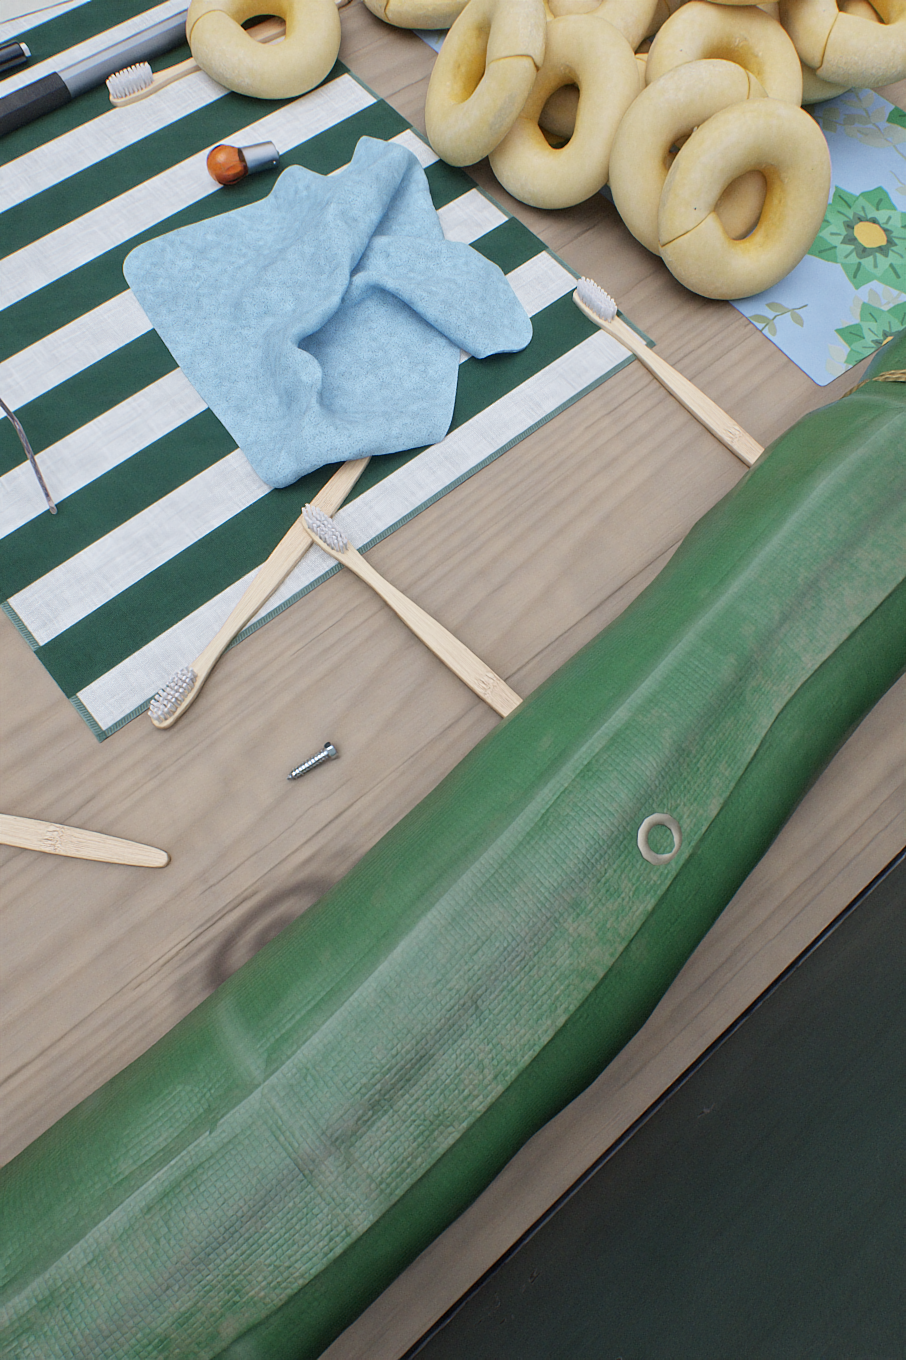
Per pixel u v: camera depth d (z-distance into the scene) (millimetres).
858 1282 178
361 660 455
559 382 518
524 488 493
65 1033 390
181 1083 295
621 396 517
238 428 497
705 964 409
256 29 606
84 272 534
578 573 477
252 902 412
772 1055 331
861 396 414
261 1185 276
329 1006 297
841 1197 210
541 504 490
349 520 482
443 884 311
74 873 414
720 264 511
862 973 332
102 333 519
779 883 423
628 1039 330
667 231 501
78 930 405
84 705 441
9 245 539
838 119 602
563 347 527
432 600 468
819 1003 340
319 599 466
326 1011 296
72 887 411
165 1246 269
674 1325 219
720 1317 206
